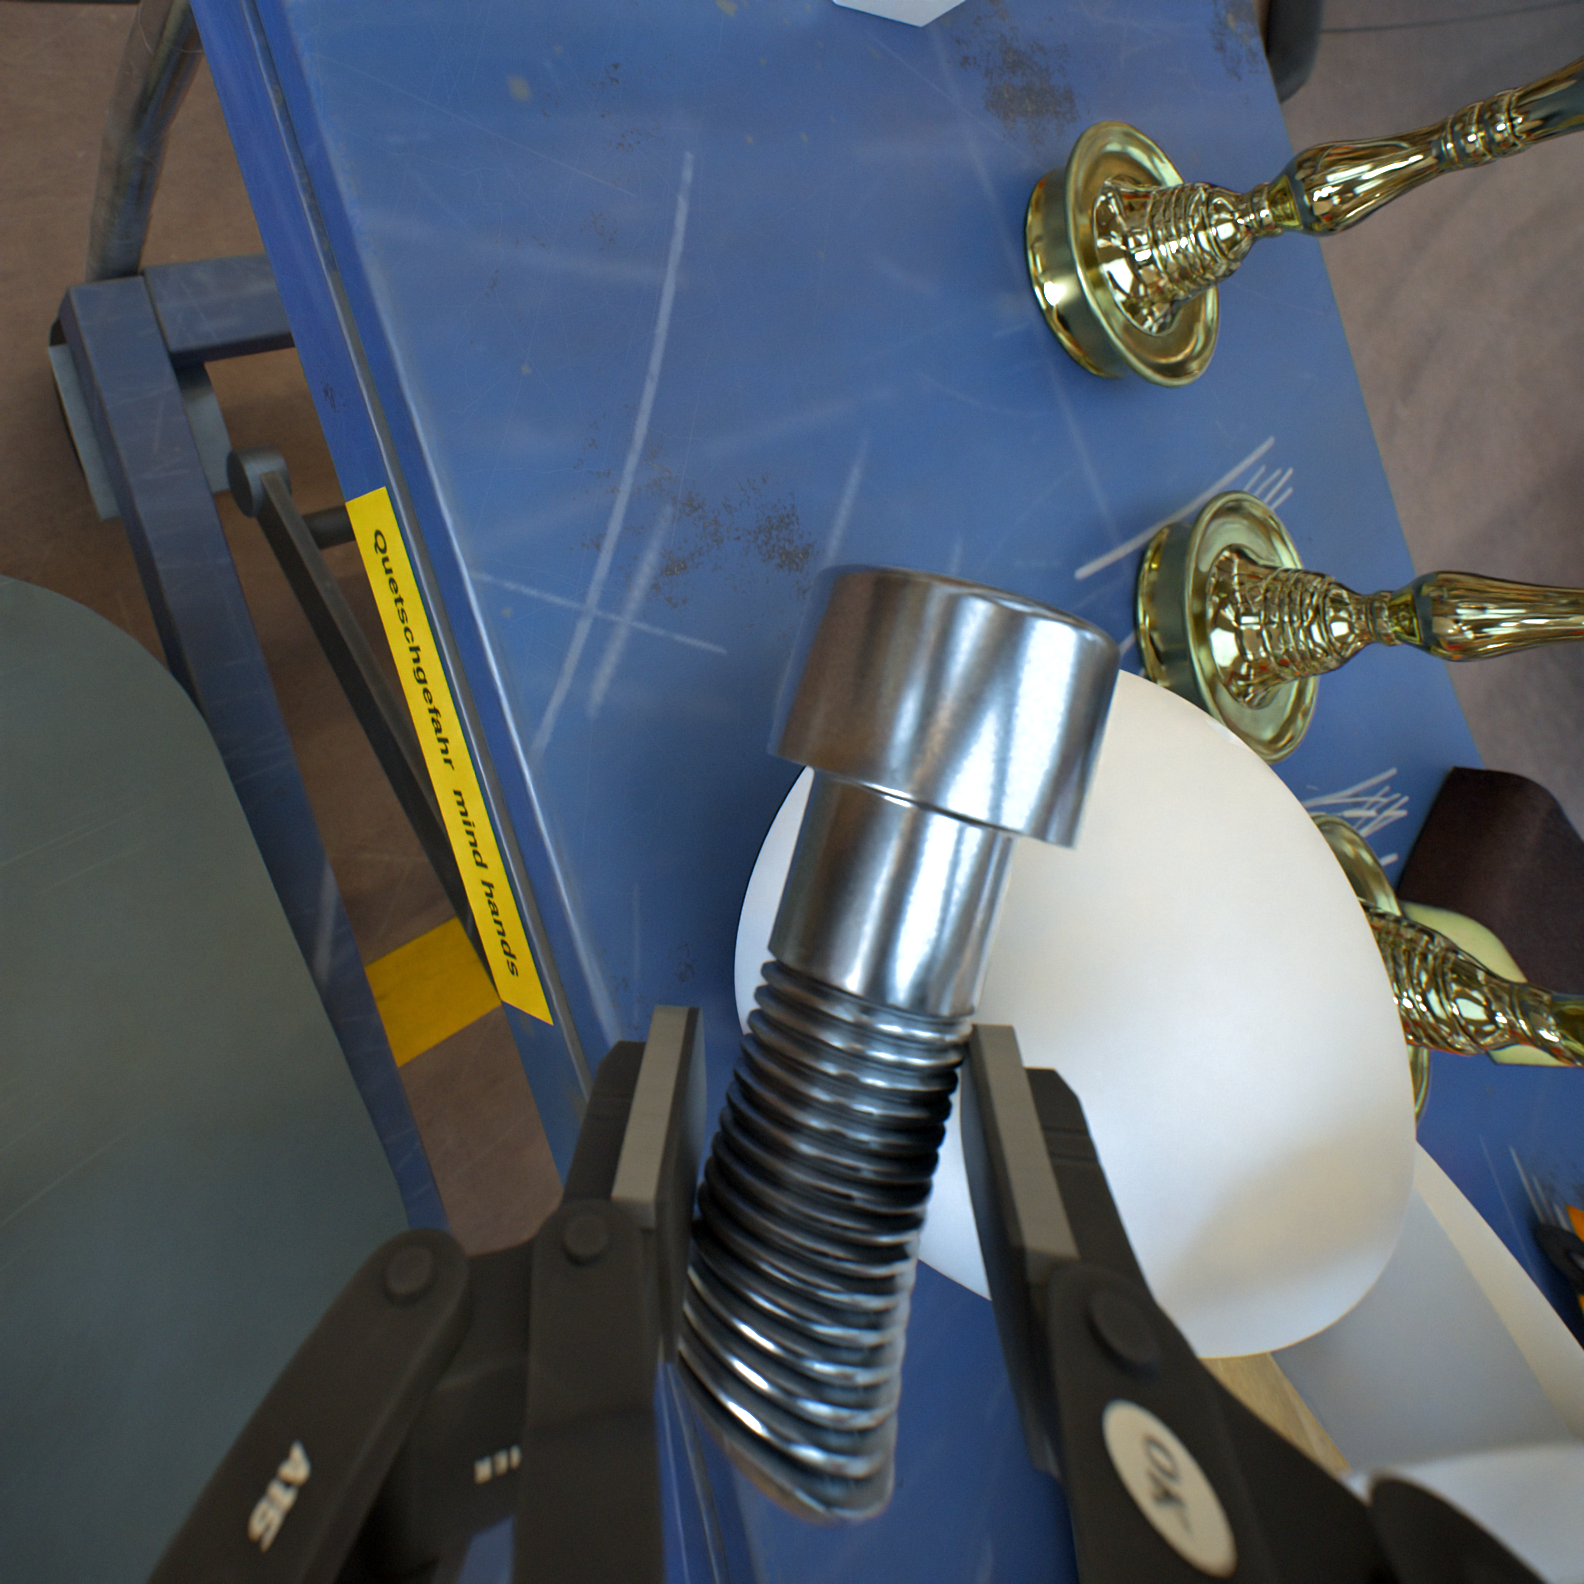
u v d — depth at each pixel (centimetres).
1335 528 47.2
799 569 27.8
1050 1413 11.2
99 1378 40.1
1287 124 198.0
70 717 42.2
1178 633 35.3
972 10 36.7
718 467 26.8
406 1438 10.7
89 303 54.3
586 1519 8.9
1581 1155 46.5
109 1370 40.3
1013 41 37.9
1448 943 34.7
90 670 42.9
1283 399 46.1
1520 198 264.7
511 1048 82.1
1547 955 43.7
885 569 14.4
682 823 24.4
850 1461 12.6
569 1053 23.9
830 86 31.6
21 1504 39.2
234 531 76.2
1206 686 33.9
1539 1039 32.7
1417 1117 36.4
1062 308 35.6
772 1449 12.6
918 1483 25.4
